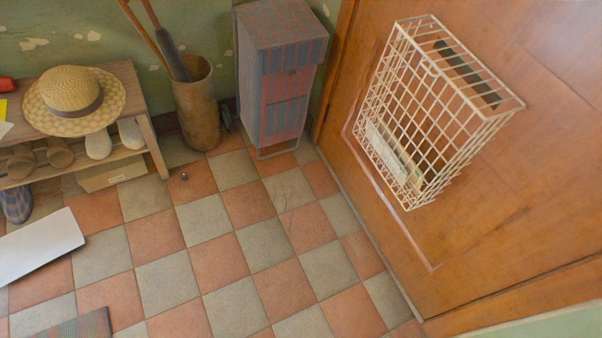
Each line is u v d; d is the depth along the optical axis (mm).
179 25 1268
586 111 606
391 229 1319
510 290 867
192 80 1451
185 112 1392
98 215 1403
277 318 1267
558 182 686
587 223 661
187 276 1312
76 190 1451
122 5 992
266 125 1400
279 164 1640
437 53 861
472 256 966
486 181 853
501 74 725
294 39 1111
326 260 1408
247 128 1535
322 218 1510
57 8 1060
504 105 740
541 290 779
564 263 728
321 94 1479
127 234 1375
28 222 1357
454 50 813
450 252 1063
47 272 1266
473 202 912
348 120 1383
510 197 808
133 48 1264
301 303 1305
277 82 1229
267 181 1581
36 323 1176
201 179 1547
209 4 1252
